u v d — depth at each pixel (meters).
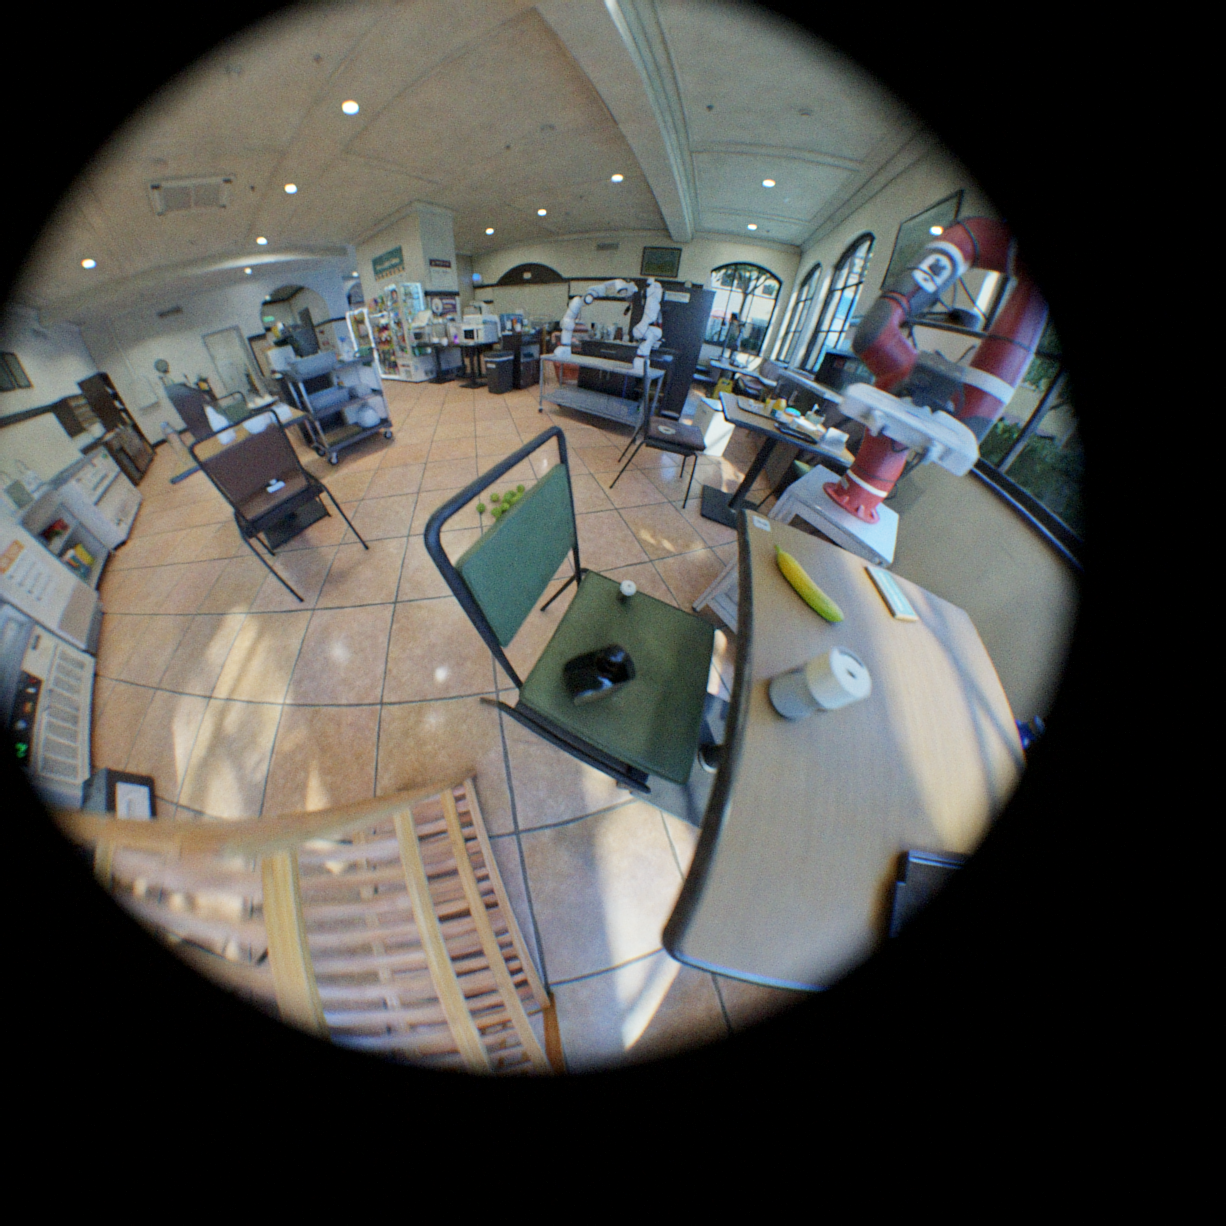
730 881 0.102
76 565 0.689
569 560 1.304
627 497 1.715
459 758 0.663
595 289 2.108
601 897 0.360
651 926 0.279
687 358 2.457
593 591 0.642
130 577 0.992
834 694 0.151
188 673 0.688
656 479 1.899
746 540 0.439
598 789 0.592
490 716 0.769
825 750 0.166
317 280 5.071
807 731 0.188
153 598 0.921
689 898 0.102
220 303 3.496
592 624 0.574
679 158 1.495
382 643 0.950
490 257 5.854
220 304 3.507
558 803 0.568
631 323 2.569
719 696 0.768
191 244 1.578
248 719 0.634
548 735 0.434
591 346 2.575
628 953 0.231
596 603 0.613
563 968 0.216
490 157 1.837
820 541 0.426
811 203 1.371
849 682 0.145
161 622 0.826
